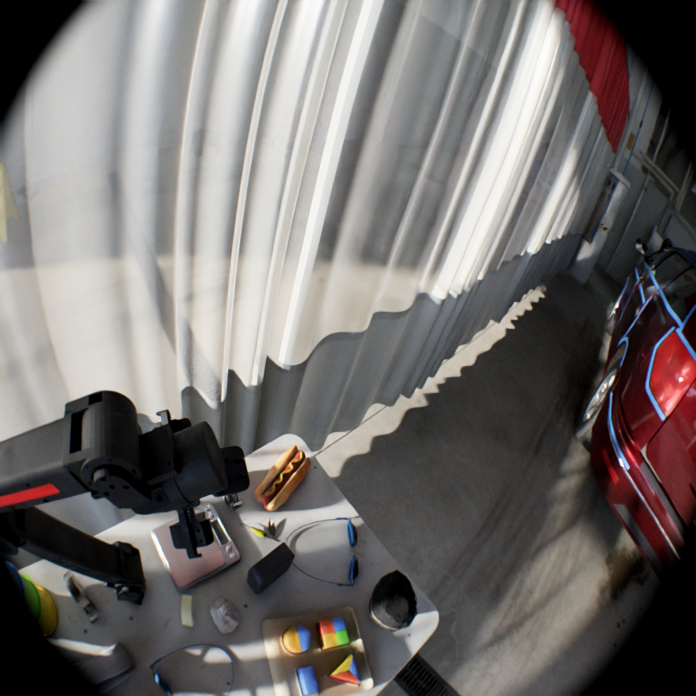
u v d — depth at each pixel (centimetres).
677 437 112.7
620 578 152.9
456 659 115.8
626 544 173.9
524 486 192.5
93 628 40.8
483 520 170.3
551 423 239.6
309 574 65.4
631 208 579.3
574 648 118.8
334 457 174.3
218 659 47.8
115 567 40.2
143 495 26.7
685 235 471.8
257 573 54.2
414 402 214.4
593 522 183.5
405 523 159.7
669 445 117.3
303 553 68.2
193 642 48.4
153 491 30.0
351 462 175.1
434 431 203.5
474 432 211.7
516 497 185.5
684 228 460.3
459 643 121.6
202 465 30.2
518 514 177.4
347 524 74.0
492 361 267.1
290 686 46.8
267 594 60.0
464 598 137.9
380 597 59.0
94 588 46.4
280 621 55.5
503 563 154.2
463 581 144.1
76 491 24.3
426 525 161.4
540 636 125.4
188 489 30.1
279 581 62.6
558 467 210.6
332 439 181.0
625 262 629.1
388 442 189.6
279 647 51.7
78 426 25.4
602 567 158.6
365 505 161.2
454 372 244.1
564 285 458.1
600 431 172.3
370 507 161.1
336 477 167.2
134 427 27.4
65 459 21.8
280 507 73.8
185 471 29.9
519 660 115.9
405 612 56.7
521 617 133.1
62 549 31.2
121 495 25.3
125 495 25.5
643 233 570.1
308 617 57.9
